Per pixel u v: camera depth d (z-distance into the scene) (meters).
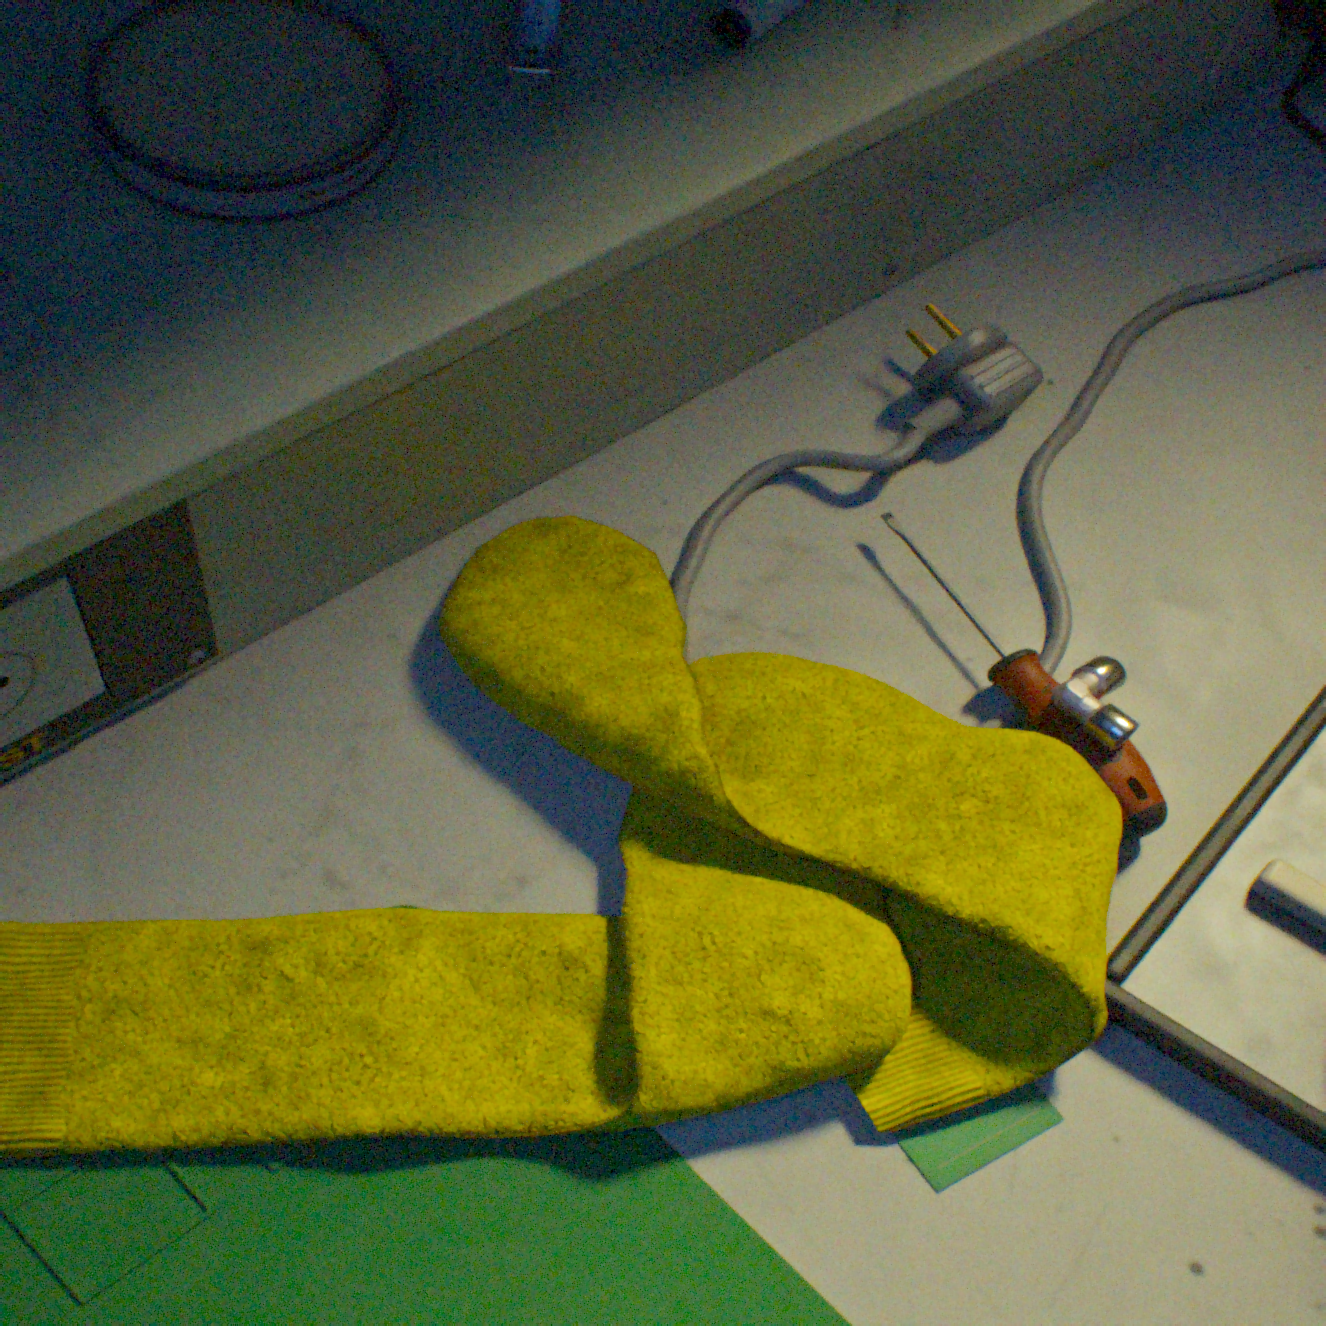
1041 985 0.589
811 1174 0.565
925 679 0.654
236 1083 0.550
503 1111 0.554
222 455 0.511
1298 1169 0.579
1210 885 0.616
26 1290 0.526
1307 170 0.793
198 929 0.577
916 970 0.590
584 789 0.621
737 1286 0.544
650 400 0.682
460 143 0.570
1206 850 0.613
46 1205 0.538
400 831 0.608
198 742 0.617
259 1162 0.549
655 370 0.665
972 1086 0.572
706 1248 0.549
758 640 0.655
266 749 0.618
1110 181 0.779
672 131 0.580
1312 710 0.644
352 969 0.568
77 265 0.533
